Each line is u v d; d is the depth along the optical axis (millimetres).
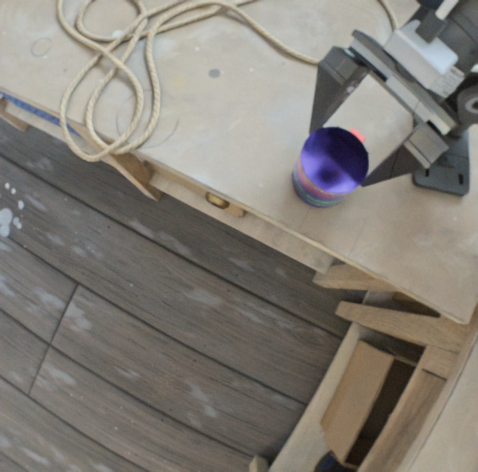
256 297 1168
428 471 349
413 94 236
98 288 1179
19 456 1108
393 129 397
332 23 415
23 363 1151
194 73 409
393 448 451
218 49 412
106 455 1109
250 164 394
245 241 1189
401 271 378
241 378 1137
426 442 354
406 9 419
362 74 283
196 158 396
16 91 413
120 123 403
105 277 1183
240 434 1115
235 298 1168
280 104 402
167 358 1149
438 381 442
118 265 1187
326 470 871
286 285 1170
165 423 1123
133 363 1149
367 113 400
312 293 1165
